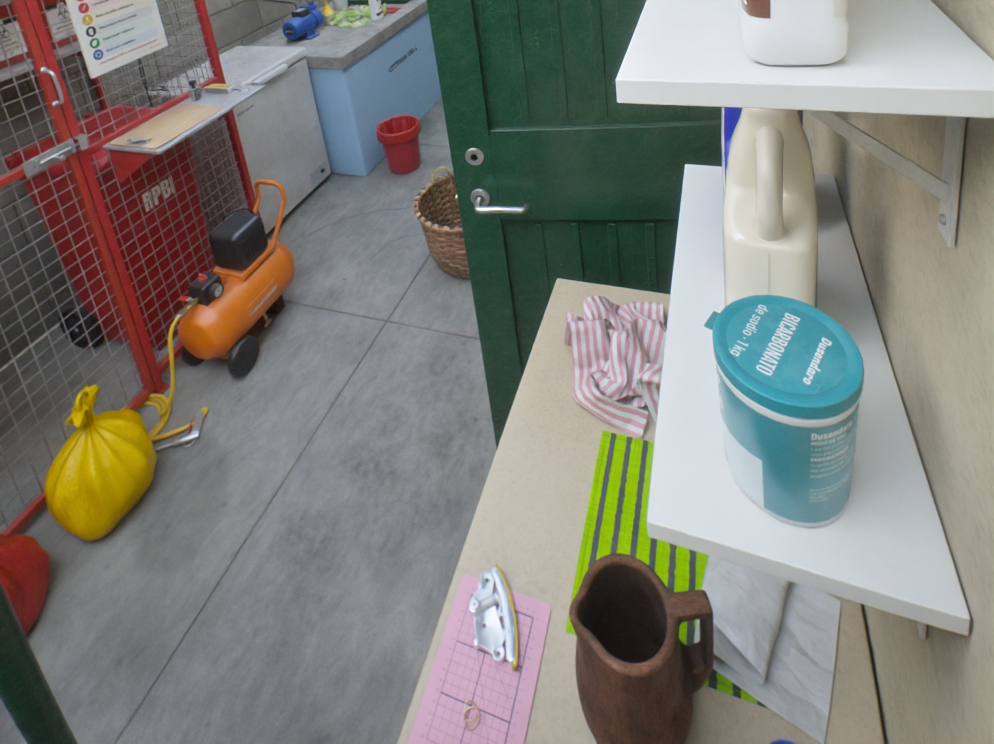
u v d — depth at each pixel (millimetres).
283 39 3920
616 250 1579
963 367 437
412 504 1841
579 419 1094
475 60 1479
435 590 1631
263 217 3156
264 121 3177
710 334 682
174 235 2431
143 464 1917
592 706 678
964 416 439
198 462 2057
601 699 666
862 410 581
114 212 2318
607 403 1071
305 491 1919
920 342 533
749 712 731
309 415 2170
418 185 3527
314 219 3322
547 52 1460
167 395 2330
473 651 809
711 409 598
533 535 928
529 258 1637
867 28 435
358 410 2165
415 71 4294
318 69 3564
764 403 467
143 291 2449
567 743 724
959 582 462
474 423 2063
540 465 1025
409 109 4204
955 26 420
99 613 1689
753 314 540
